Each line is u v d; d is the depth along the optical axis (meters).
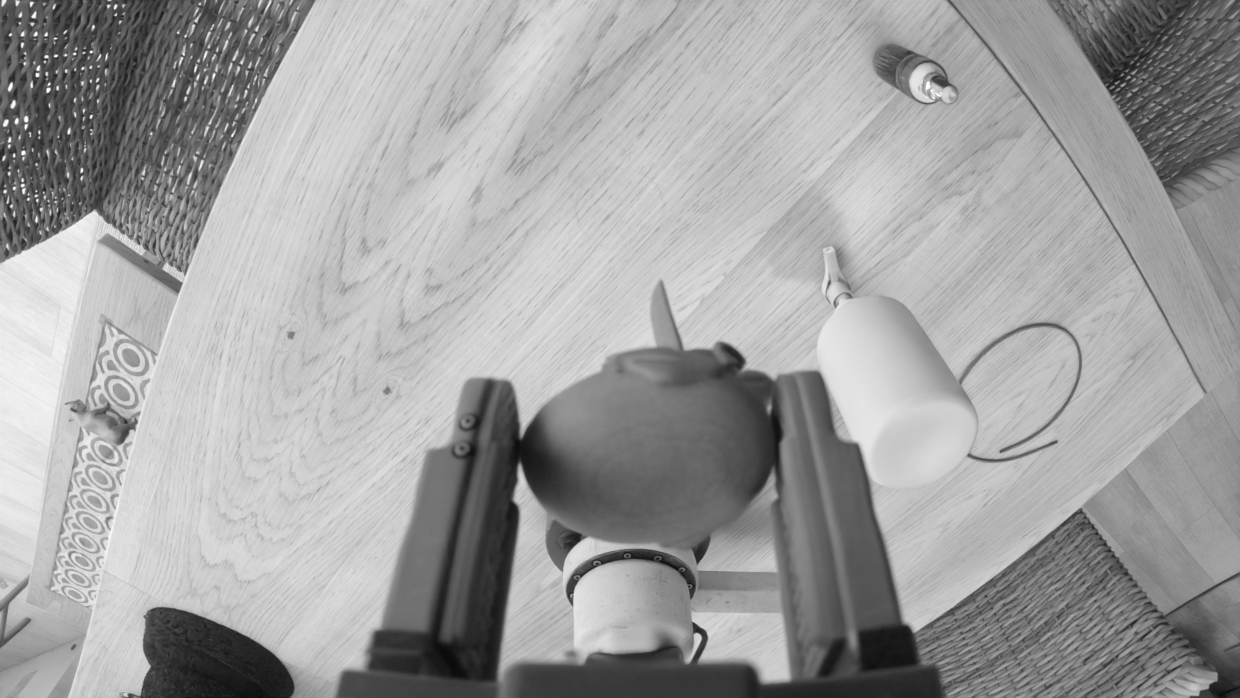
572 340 0.567
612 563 0.561
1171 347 0.598
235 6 0.641
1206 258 1.373
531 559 0.719
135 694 0.950
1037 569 0.949
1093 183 0.494
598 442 0.152
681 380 0.151
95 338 0.875
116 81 0.642
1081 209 0.508
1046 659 0.866
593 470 0.153
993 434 0.648
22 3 0.462
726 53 0.443
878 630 0.105
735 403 0.152
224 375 0.575
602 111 0.464
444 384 0.588
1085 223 0.516
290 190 0.484
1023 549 0.768
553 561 0.651
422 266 0.525
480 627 0.128
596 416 0.153
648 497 0.154
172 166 0.741
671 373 0.151
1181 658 0.716
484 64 0.442
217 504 0.670
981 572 0.786
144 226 0.775
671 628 0.519
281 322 0.547
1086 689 0.798
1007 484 0.694
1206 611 2.424
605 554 0.563
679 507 0.155
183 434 0.614
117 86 0.653
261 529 0.691
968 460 0.667
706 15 0.428
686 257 0.529
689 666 0.075
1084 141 0.473
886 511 0.702
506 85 0.451
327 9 0.411
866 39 0.436
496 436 0.152
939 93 0.366
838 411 0.620
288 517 0.680
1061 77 0.444
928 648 1.032
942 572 0.776
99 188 0.730
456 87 0.450
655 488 0.153
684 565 0.575
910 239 0.524
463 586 0.120
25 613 2.090
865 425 0.388
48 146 0.597
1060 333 0.581
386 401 0.596
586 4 0.422
